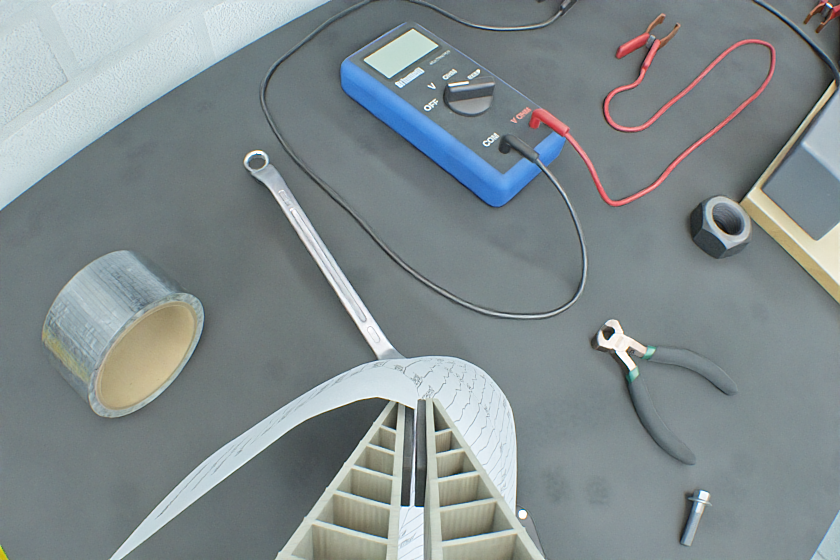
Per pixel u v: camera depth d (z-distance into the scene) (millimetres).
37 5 351
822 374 406
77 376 296
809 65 570
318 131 473
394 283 418
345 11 536
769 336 417
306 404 149
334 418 374
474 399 229
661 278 433
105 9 398
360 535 84
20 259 408
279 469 358
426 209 446
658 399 392
